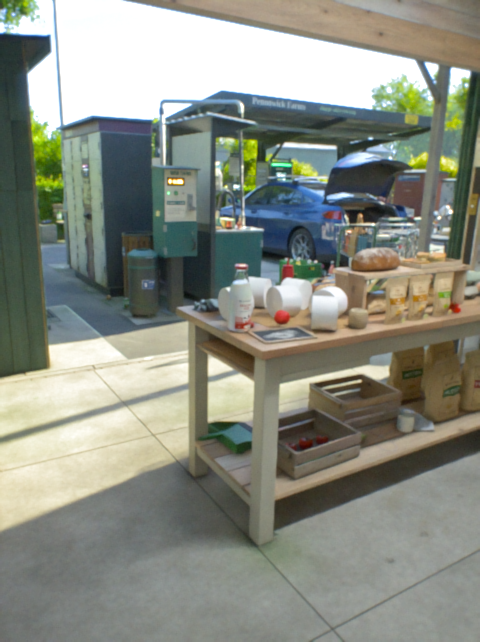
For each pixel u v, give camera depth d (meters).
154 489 2.359
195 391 2.342
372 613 1.701
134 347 4.380
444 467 2.601
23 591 1.759
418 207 14.824
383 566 1.913
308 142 14.214
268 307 2.203
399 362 2.840
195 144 5.493
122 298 6.197
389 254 2.221
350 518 2.185
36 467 2.516
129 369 3.852
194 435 2.401
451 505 2.291
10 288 3.578
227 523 2.135
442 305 2.237
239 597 1.754
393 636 1.616
